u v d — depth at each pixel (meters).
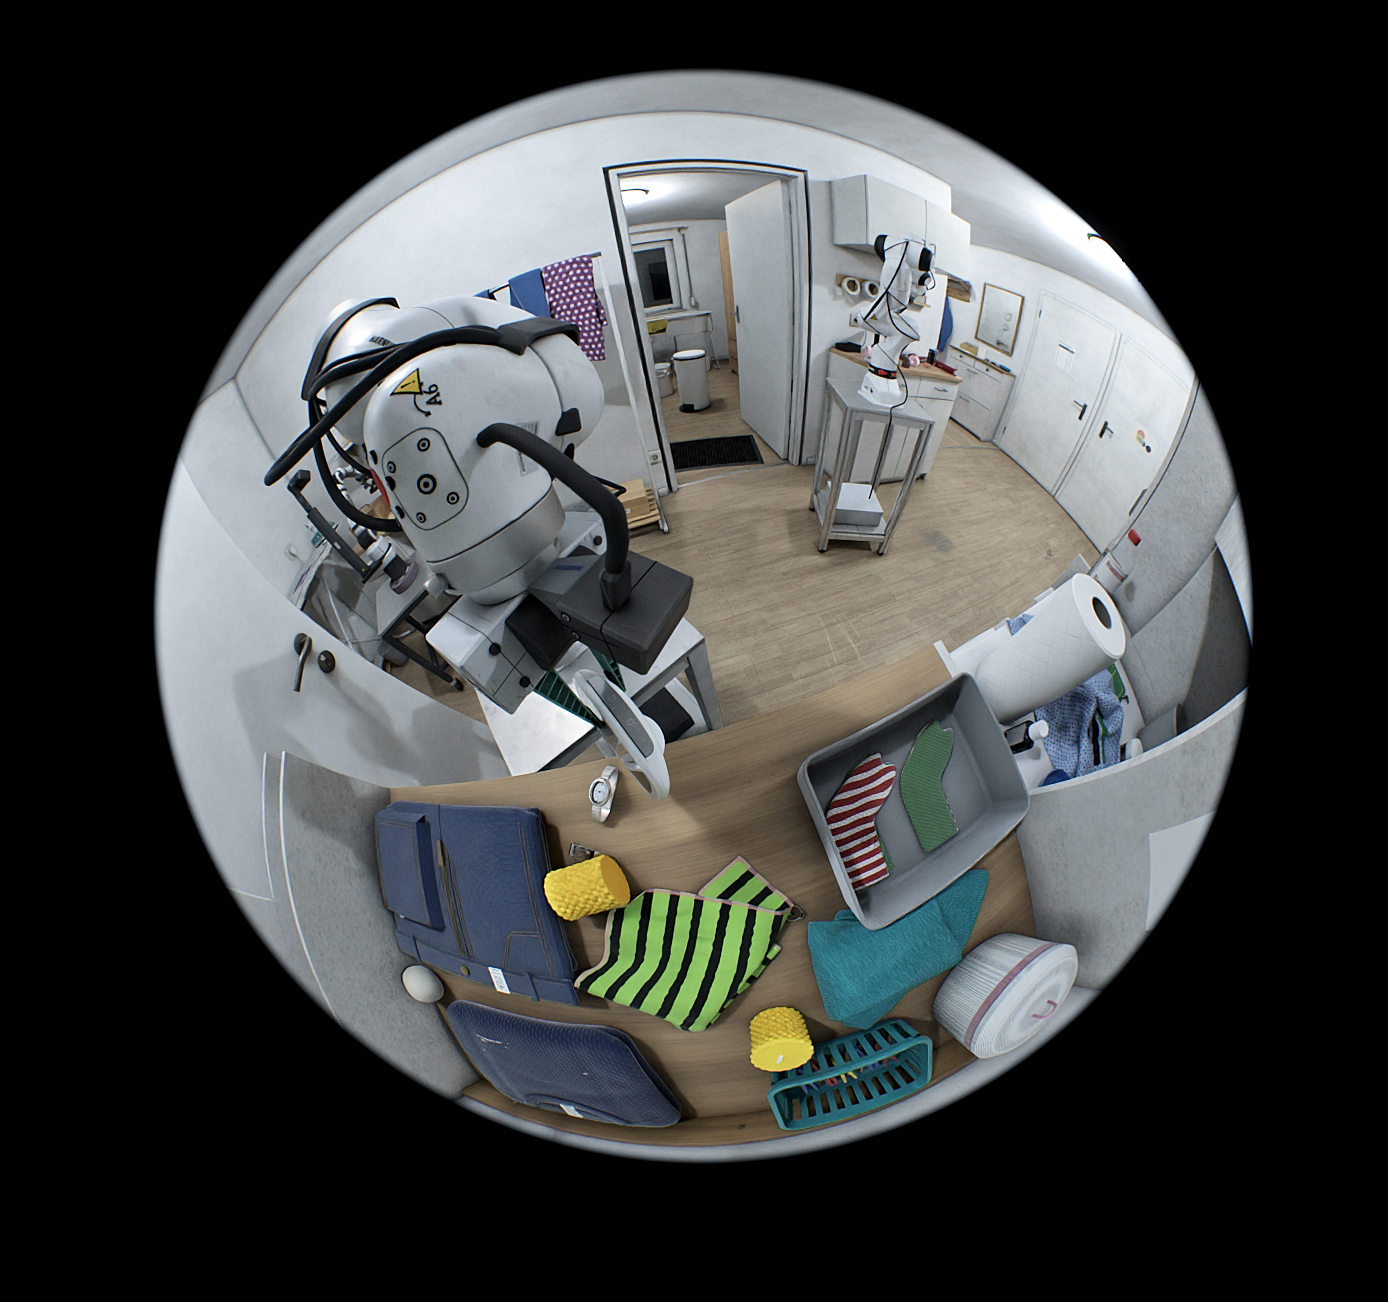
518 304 0.744
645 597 0.125
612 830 0.309
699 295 3.054
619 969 0.201
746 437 2.377
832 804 0.295
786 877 0.265
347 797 0.228
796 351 1.426
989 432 2.285
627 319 1.077
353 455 0.929
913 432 1.559
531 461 0.116
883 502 1.835
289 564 0.792
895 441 1.603
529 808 0.310
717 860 0.284
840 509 1.461
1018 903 0.159
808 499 1.888
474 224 0.370
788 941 0.220
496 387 0.086
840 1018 0.125
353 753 0.386
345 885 0.134
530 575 0.140
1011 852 0.209
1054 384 1.221
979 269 1.078
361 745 0.419
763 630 1.427
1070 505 1.655
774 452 2.228
